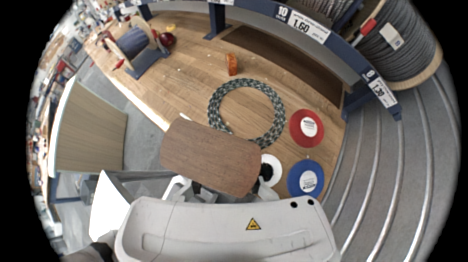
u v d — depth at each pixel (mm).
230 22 524
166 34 383
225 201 1153
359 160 301
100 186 258
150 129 1231
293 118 384
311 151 392
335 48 177
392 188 142
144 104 373
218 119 381
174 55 436
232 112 396
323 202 366
